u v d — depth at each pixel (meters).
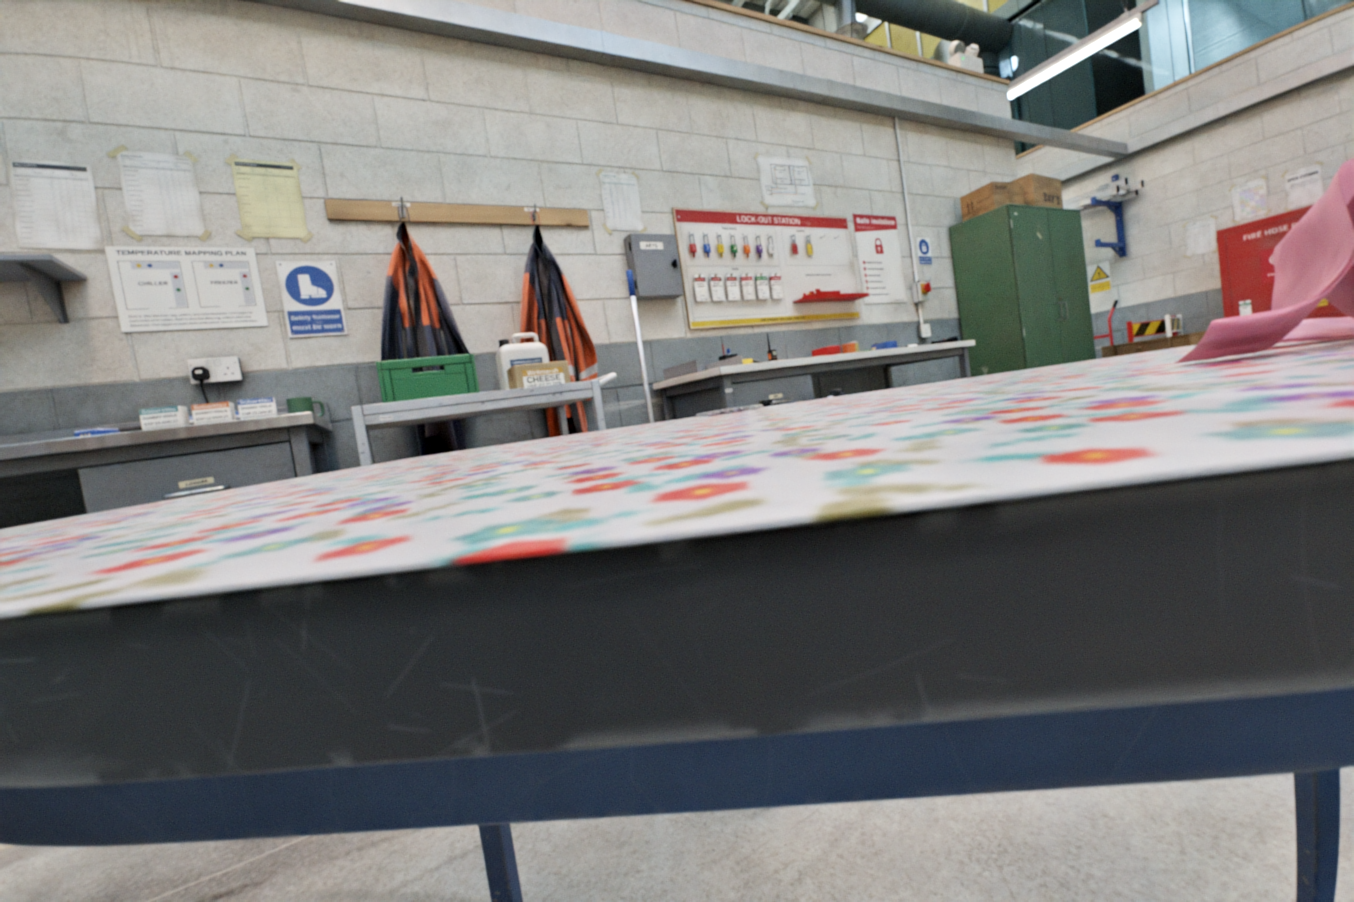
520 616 0.059
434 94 2.452
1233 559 0.051
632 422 2.871
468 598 0.059
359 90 2.313
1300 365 0.139
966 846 0.872
